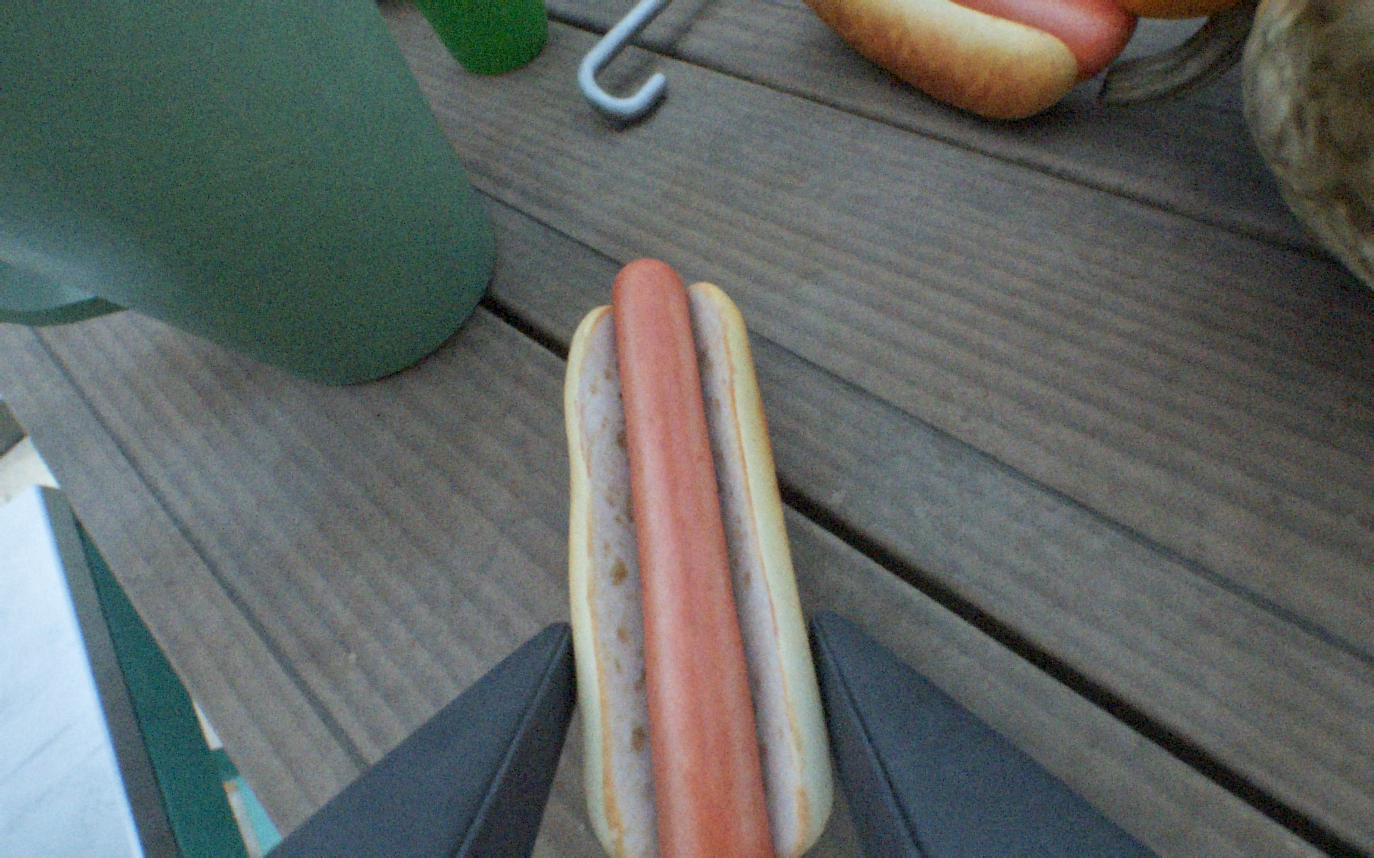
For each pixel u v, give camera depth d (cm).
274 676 12.6
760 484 9.8
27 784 23.8
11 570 28.9
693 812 7.1
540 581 12.6
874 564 11.7
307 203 10.3
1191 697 9.7
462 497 13.8
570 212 17.7
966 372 13.1
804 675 8.4
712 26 21.0
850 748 7.1
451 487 14.0
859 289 14.6
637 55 20.9
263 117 9.0
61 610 27.4
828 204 16.1
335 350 13.7
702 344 11.4
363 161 10.9
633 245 16.6
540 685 8.1
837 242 15.4
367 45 10.6
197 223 9.4
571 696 9.4
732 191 17.0
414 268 13.4
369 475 14.6
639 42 21.7
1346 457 11.0
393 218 12.1
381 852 5.3
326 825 5.7
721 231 16.3
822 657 8.7
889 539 11.8
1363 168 7.7
